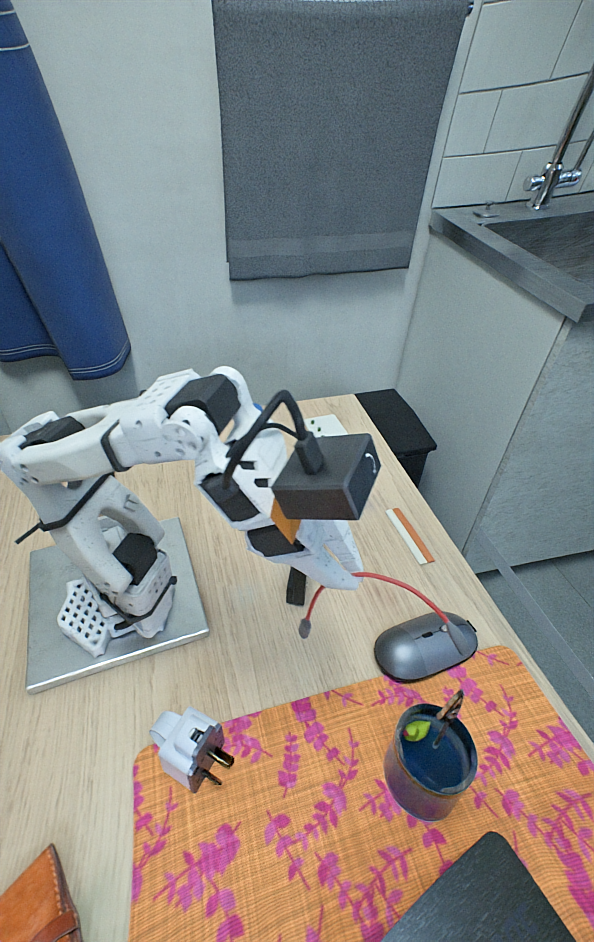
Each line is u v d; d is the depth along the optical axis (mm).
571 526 1393
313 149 1046
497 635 533
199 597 535
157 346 1298
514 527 1321
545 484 1227
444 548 616
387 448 756
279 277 1197
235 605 544
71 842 398
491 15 1071
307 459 232
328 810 411
